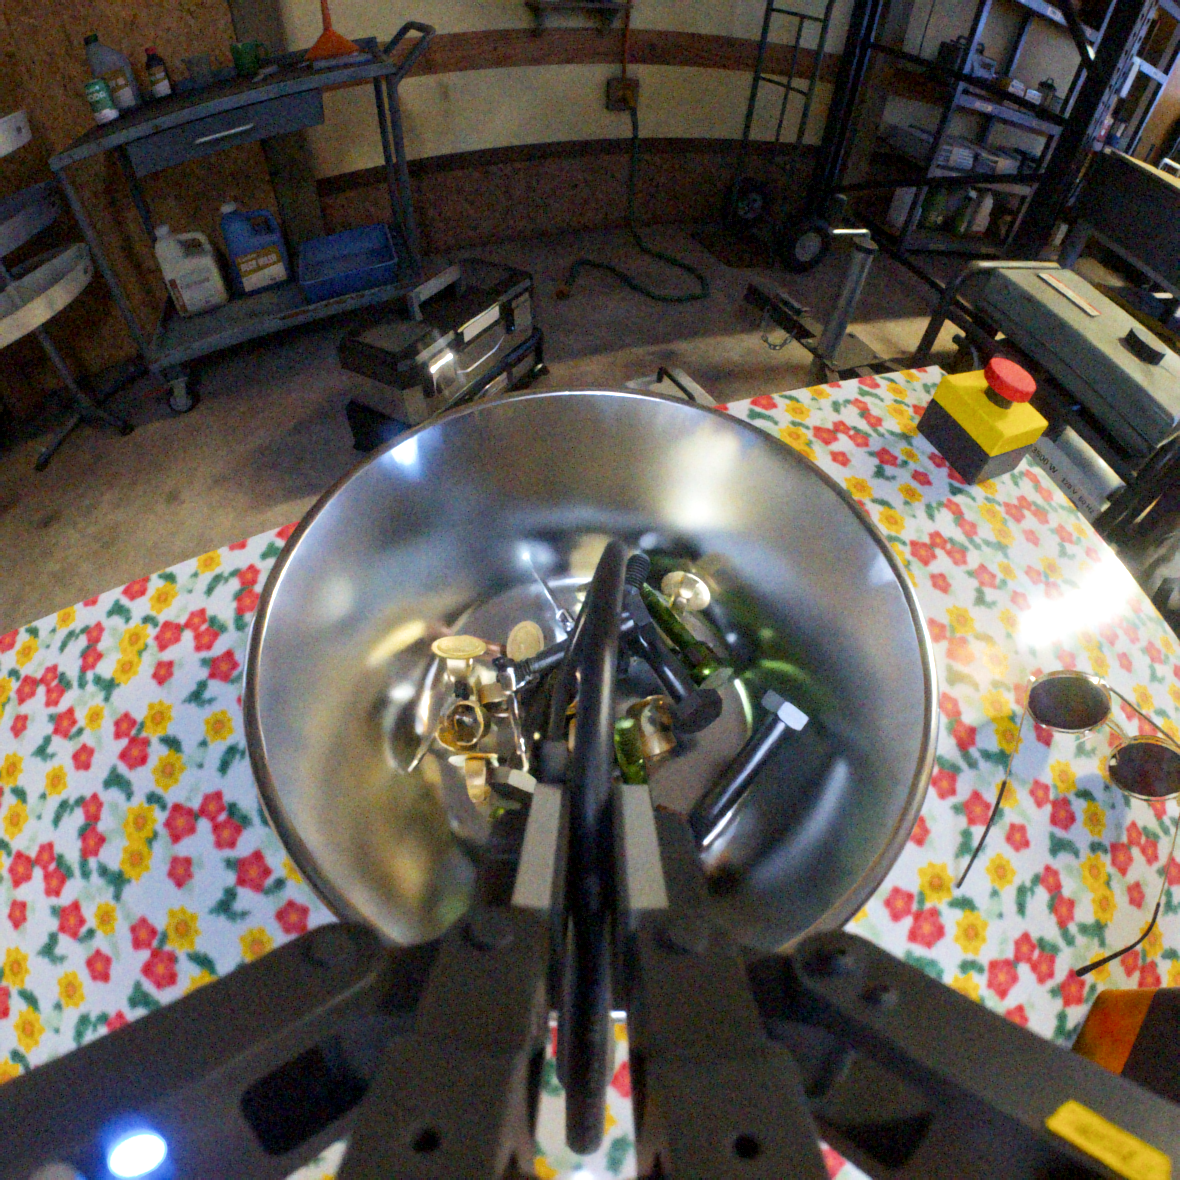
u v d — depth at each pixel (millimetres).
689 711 245
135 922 207
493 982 56
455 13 1342
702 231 2298
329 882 143
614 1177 168
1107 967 204
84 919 203
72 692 266
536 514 292
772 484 253
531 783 241
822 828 189
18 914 196
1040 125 1794
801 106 1966
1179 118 2018
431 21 1340
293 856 146
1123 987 197
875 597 218
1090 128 982
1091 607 329
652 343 1750
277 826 150
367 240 1677
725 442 257
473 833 246
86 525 1291
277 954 56
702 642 281
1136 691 294
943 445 394
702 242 2210
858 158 2119
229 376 1637
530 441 268
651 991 55
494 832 94
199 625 296
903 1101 52
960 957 216
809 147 2151
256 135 1004
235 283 1620
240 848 234
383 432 1317
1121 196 1065
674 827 96
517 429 262
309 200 1602
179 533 1284
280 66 1137
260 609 189
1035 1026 193
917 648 193
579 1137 76
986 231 2551
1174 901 218
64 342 1531
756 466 254
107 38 899
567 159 1937
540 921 71
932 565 341
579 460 278
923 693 183
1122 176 1034
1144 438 631
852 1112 52
